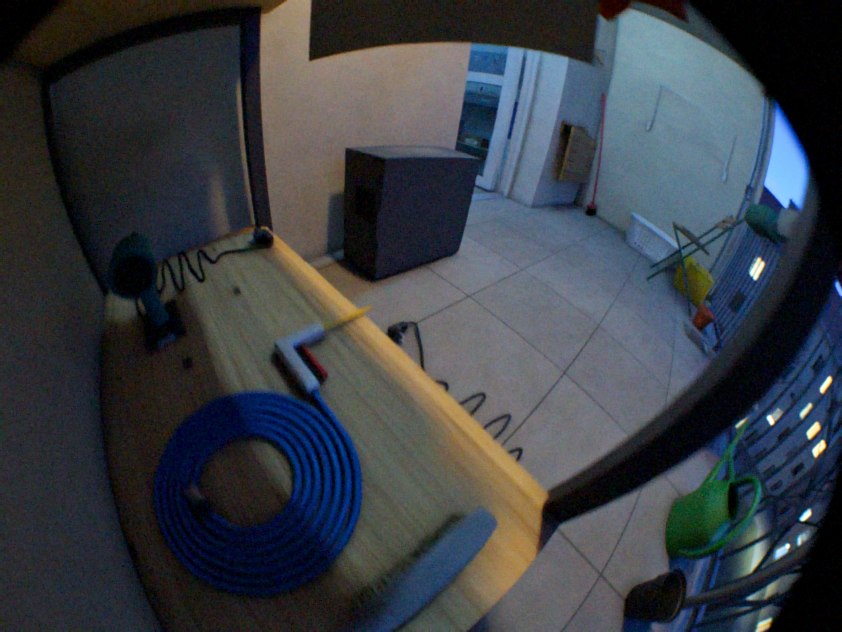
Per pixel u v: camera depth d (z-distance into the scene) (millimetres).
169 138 454
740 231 848
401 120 805
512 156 1634
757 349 65
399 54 591
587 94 1176
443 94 791
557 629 321
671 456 144
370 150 703
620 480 196
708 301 1195
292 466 320
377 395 402
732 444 363
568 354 798
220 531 258
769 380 58
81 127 265
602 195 1975
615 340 872
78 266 386
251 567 239
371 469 333
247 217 759
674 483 496
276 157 679
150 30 173
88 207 413
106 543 190
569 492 259
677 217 1410
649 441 163
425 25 191
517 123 1441
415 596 195
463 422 382
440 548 226
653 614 222
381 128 793
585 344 837
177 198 580
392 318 836
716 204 976
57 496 150
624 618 294
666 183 1342
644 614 245
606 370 766
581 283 1114
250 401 370
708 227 1159
